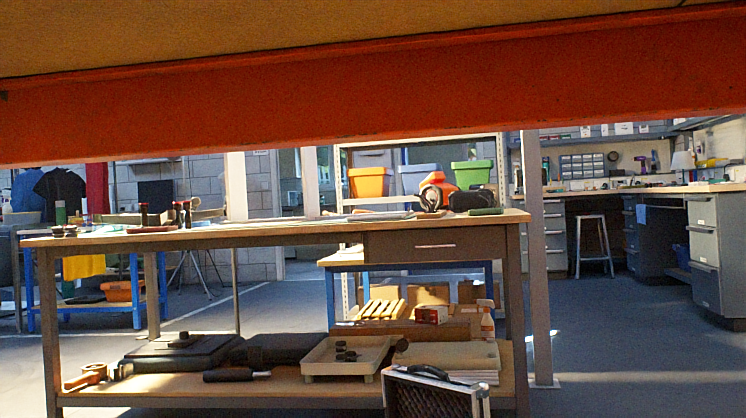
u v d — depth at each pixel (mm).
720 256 3627
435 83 399
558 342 3626
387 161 7031
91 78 431
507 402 2112
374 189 4373
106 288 4840
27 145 453
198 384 2428
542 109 387
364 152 7048
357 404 2207
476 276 6772
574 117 384
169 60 414
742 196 3598
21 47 363
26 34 338
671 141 6526
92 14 311
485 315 2803
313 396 2241
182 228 2740
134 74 426
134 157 460
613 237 6701
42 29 331
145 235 2297
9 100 455
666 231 5412
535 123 390
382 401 2191
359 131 408
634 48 377
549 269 6134
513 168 6722
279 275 7377
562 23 367
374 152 7028
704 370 2925
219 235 2244
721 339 3478
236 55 404
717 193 3627
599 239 6727
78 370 3622
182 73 430
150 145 436
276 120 419
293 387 2314
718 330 3692
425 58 400
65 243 2358
